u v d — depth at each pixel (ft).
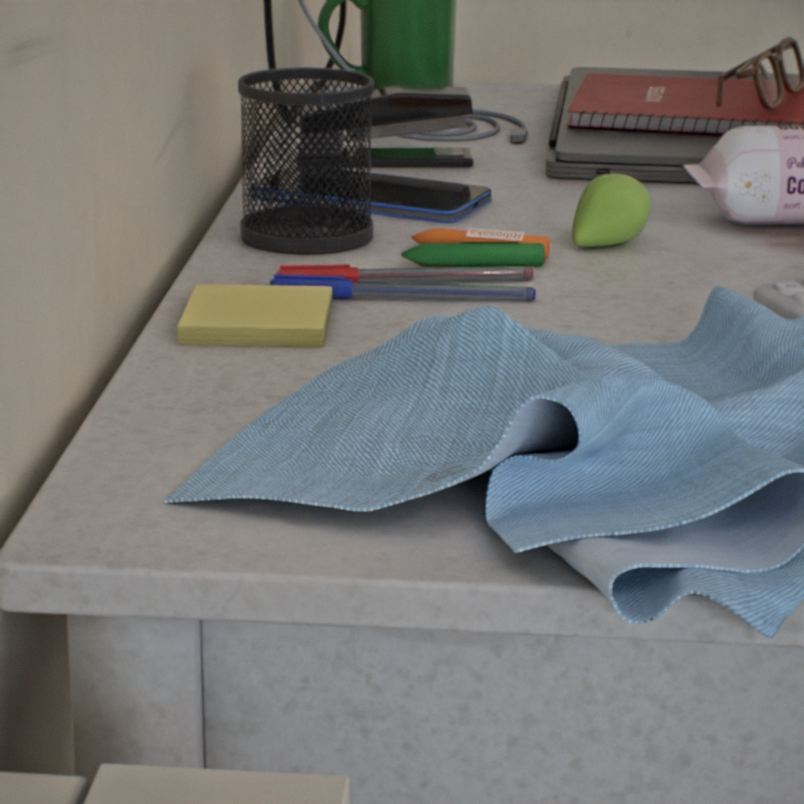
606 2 7.217
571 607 2.555
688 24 7.221
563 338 3.227
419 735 2.785
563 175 4.566
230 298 3.579
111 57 3.426
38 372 3.014
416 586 2.563
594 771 2.783
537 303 3.682
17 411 2.903
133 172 3.640
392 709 2.774
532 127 5.082
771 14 7.186
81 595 2.604
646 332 3.529
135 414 3.118
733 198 4.098
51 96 3.030
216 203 4.547
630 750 2.767
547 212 4.295
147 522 2.728
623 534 2.606
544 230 4.158
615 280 3.825
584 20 7.245
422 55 5.326
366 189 4.007
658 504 2.694
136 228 3.684
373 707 2.775
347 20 7.193
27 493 2.976
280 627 2.744
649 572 2.548
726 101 4.911
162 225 3.928
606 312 3.635
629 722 2.752
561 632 2.568
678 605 2.542
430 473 2.835
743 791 2.775
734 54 7.245
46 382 3.064
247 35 4.906
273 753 2.813
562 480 2.800
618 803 2.797
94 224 3.346
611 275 3.856
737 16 7.198
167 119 3.939
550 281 3.814
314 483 2.821
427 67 5.343
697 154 4.546
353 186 3.963
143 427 3.065
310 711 2.785
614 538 2.573
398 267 3.892
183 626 2.697
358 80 4.049
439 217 4.200
